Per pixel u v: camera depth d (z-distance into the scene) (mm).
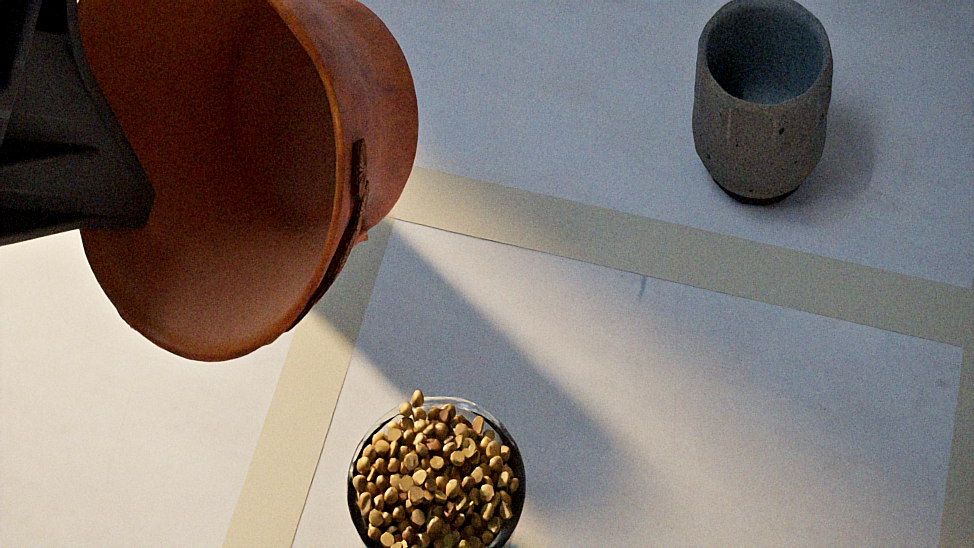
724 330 1266
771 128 1265
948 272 1286
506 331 1269
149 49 822
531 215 1316
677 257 1296
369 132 805
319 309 1280
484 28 1401
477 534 1148
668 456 1220
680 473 1213
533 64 1383
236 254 838
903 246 1297
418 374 1254
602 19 1403
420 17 1408
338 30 815
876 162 1333
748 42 1325
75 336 1274
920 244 1298
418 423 1175
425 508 1150
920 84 1367
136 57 819
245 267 833
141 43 818
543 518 1199
